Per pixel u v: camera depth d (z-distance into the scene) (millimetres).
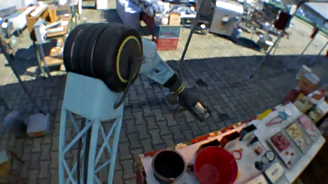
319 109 1631
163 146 1903
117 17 5408
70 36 236
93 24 246
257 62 4131
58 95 2270
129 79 266
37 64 2801
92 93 231
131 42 251
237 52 4392
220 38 5045
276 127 1343
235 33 4834
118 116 289
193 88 743
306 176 1514
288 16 2160
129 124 2085
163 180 818
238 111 2525
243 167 1014
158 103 2451
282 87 3334
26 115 1868
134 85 2694
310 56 6209
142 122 2141
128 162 1684
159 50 3750
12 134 1587
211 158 1009
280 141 1160
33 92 2222
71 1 3725
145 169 951
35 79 2458
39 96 2185
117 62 230
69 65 242
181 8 4085
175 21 3450
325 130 1414
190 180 925
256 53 4640
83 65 230
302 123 1364
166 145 1923
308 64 5148
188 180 924
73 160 1574
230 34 5172
